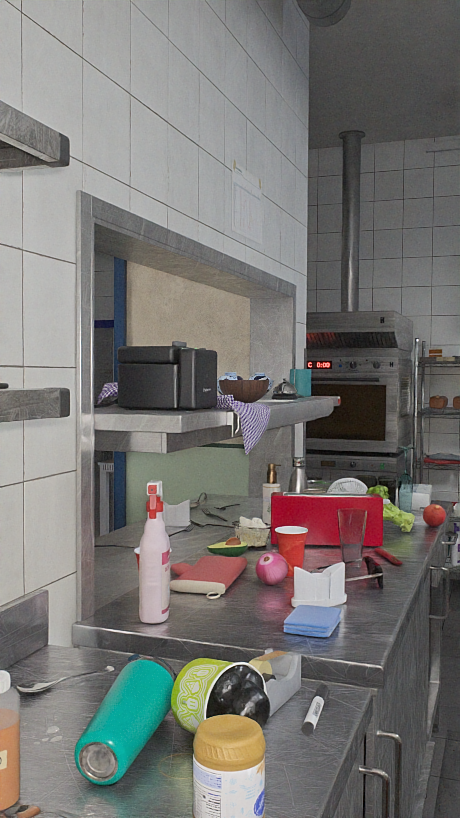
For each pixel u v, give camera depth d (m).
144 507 3.313
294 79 2.939
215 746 0.763
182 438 1.653
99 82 1.546
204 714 0.961
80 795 0.887
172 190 1.892
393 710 1.519
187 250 1.958
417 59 3.898
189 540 2.239
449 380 5.190
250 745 0.767
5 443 1.278
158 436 1.581
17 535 1.316
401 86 4.263
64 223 1.434
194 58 2.006
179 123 1.924
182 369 1.633
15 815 0.842
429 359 4.794
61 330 1.432
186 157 1.970
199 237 2.064
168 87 1.859
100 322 5.466
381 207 5.301
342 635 1.430
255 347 2.997
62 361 1.438
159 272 3.247
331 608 1.522
